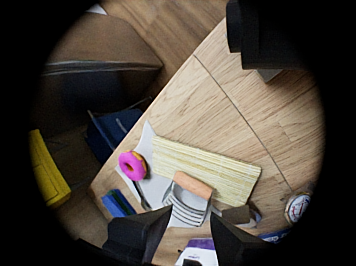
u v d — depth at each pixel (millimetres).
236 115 220
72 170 931
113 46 837
